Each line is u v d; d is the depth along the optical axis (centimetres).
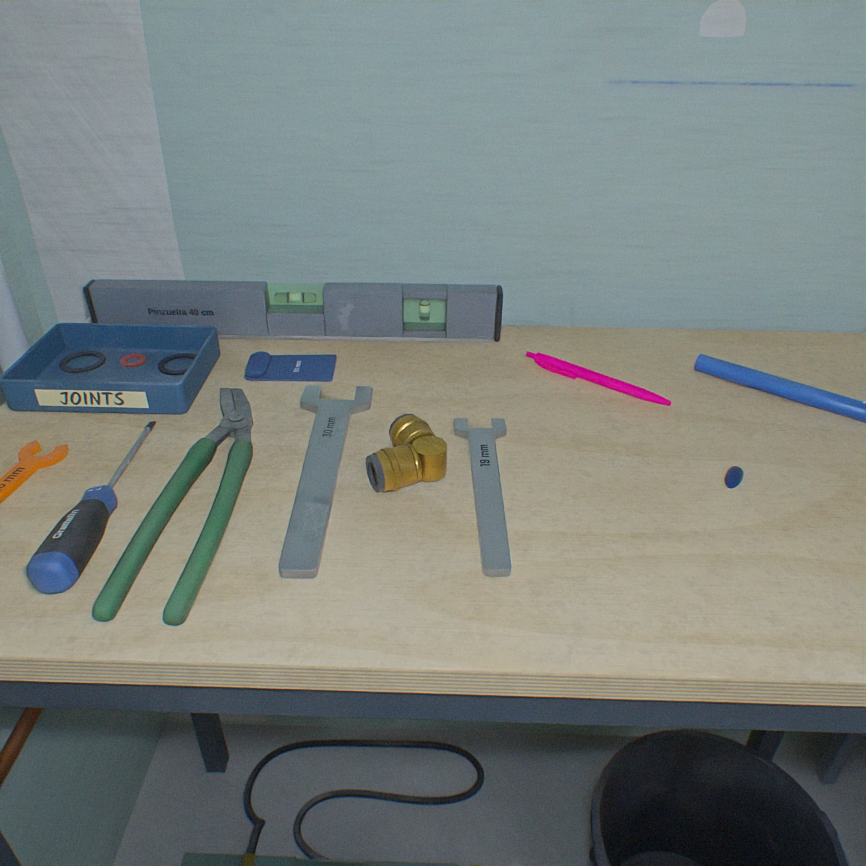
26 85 68.2
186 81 67.7
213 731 109.6
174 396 58.3
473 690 39.5
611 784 92.9
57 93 68.5
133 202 74.0
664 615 41.9
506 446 56.1
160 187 73.2
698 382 64.9
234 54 66.3
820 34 64.1
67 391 58.2
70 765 91.3
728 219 73.4
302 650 39.6
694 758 97.7
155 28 65.3
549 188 72.2
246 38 65.5
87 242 76.5
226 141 70.6
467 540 47.1
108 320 70.2
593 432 57.9
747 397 62.8
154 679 39.7
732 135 69.0
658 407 61.2
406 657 39.2
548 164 70.9
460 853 105.9
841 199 72.0
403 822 109.6
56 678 39.9
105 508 47.3
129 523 48.1
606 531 48.0
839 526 48.7
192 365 60.4
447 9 63.9
